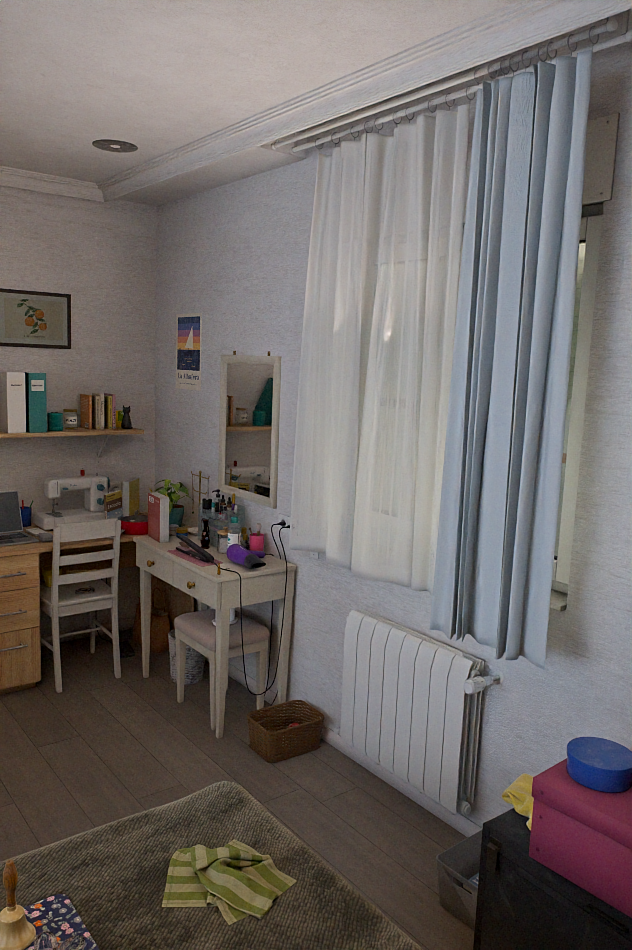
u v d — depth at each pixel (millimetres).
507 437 2242
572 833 1819
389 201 2669
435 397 2583
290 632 3519
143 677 3986
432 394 2578
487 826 2049
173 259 4278
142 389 4515
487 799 2654
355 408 2865
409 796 2964
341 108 2525
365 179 2731
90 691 3797
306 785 3029
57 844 1668
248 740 3369
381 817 2834
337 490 2965
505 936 2023
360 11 1962
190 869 1611
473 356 2255
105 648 4359
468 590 2404
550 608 2397
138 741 3325
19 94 2699
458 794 2637
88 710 3594
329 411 3073
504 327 2198
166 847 1685
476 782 2691
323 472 3130
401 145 2592
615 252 2149
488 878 2059
